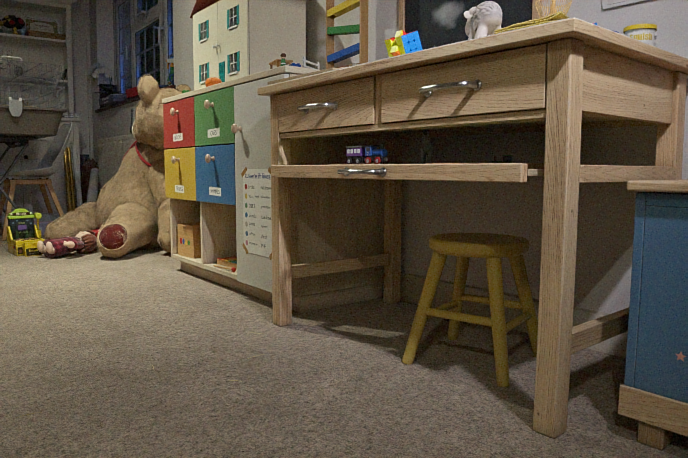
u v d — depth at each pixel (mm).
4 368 1305
